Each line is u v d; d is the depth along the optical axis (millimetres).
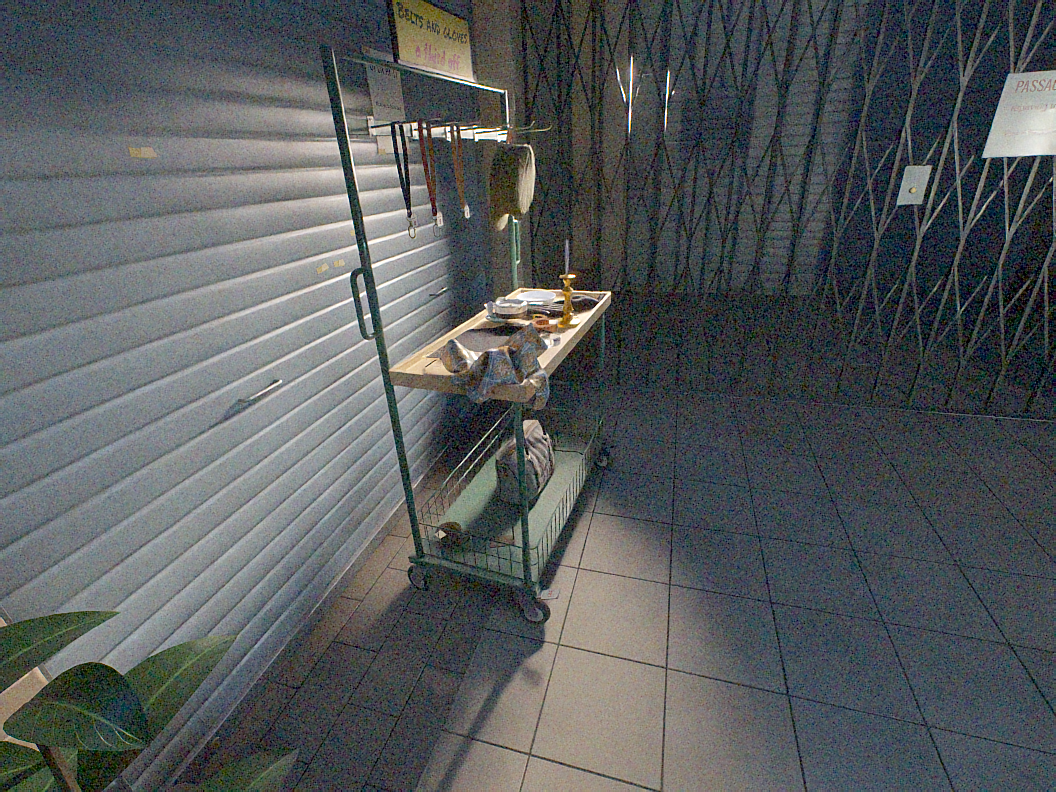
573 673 1352
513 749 1186
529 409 1778
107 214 894
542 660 1392
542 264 3788
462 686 1333
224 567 1199
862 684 1290
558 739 1200
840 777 1102
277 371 1311
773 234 4512
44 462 832
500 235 2621
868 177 2213
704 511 1937
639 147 4509
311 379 1439
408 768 1157
